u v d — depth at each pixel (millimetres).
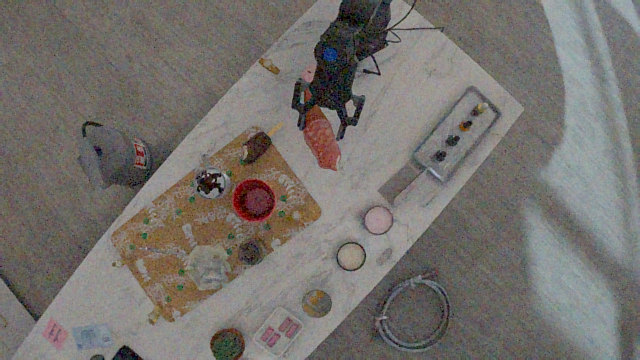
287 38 1270
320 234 1229
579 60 2191
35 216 2126
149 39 2196
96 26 2204
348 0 773
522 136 2158
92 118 2165
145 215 1229
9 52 2198
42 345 1199
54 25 2208
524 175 2143
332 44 768
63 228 2122
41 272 2103
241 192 1184
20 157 2150
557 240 2118
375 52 1249
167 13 2207
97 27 2204
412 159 1244
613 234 2119
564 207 2131
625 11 2218
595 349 2071
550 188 2138
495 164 2147
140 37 2197
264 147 1219
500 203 2133
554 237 2119
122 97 2173
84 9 2213
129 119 2164
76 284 1216
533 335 2081
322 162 906
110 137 1529
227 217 1229
